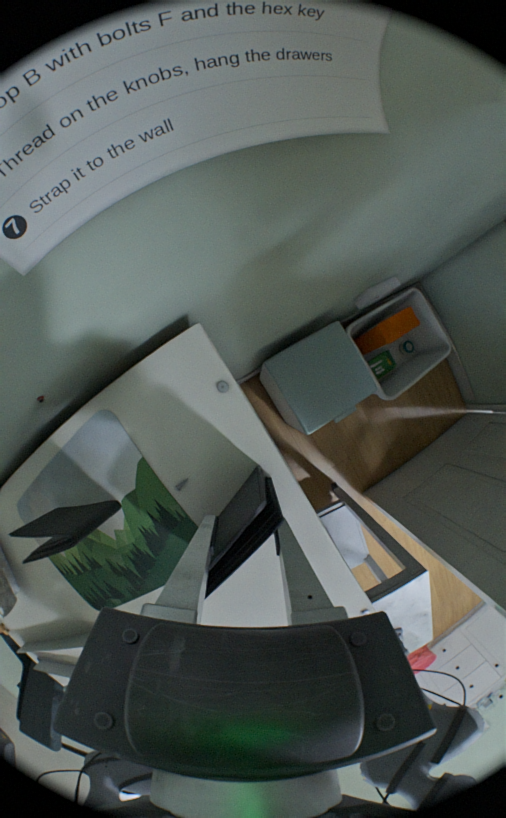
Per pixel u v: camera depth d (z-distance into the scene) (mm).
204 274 193
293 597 98
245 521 140
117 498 228
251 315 368
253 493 170
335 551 238
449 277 822
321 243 238
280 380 674
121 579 233
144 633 57
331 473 1152
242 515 154
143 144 51
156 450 228
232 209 129
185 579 106
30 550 230
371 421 1145
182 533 232
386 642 54
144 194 83
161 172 66
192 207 111
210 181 96
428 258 575
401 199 186
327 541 237
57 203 54
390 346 1126
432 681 878
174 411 227
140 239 113
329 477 1152
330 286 430
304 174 117
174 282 179
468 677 699
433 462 991
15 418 178
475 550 456
